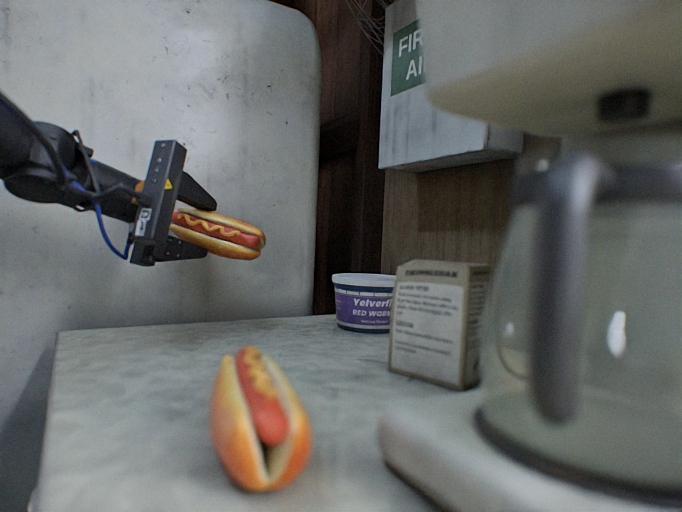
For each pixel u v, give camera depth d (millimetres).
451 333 433
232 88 746
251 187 772
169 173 520
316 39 838
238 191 760
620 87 223
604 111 232
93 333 598
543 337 157
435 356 444
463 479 213
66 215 634
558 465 204
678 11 151
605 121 241
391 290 668
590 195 158
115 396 379
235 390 279
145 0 675
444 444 232
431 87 254
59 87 621
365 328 668
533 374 160
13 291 607
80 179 511
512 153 594
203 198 644
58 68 620
